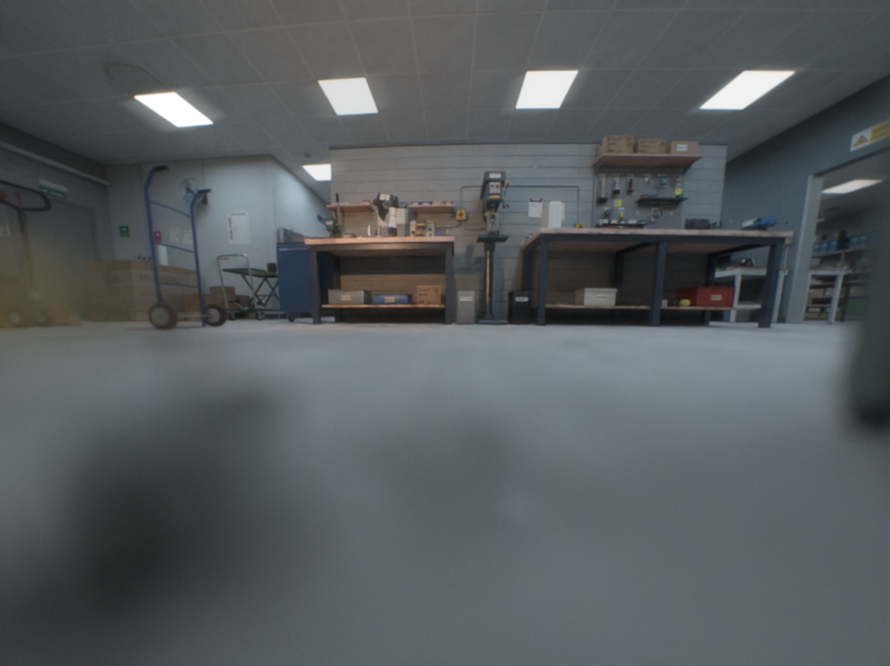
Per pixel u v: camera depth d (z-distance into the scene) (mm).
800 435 249
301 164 4776
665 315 3056
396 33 2455
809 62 2612
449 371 547
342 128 3823
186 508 105
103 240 4618
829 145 3188
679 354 772
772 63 2649
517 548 132
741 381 458
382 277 3153
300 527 144
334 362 637
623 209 2847
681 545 131
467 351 826
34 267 78
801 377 484
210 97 3167
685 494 170
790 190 3609
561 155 2869
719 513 152
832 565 117
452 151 2916
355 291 2749
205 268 4752
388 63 2778
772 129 3634
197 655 86
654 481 184
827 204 6044
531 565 123
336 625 97
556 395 387
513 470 202
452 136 4030
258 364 605
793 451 220
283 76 2910
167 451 100
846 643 88
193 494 105
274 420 132
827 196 5640
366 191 3020
